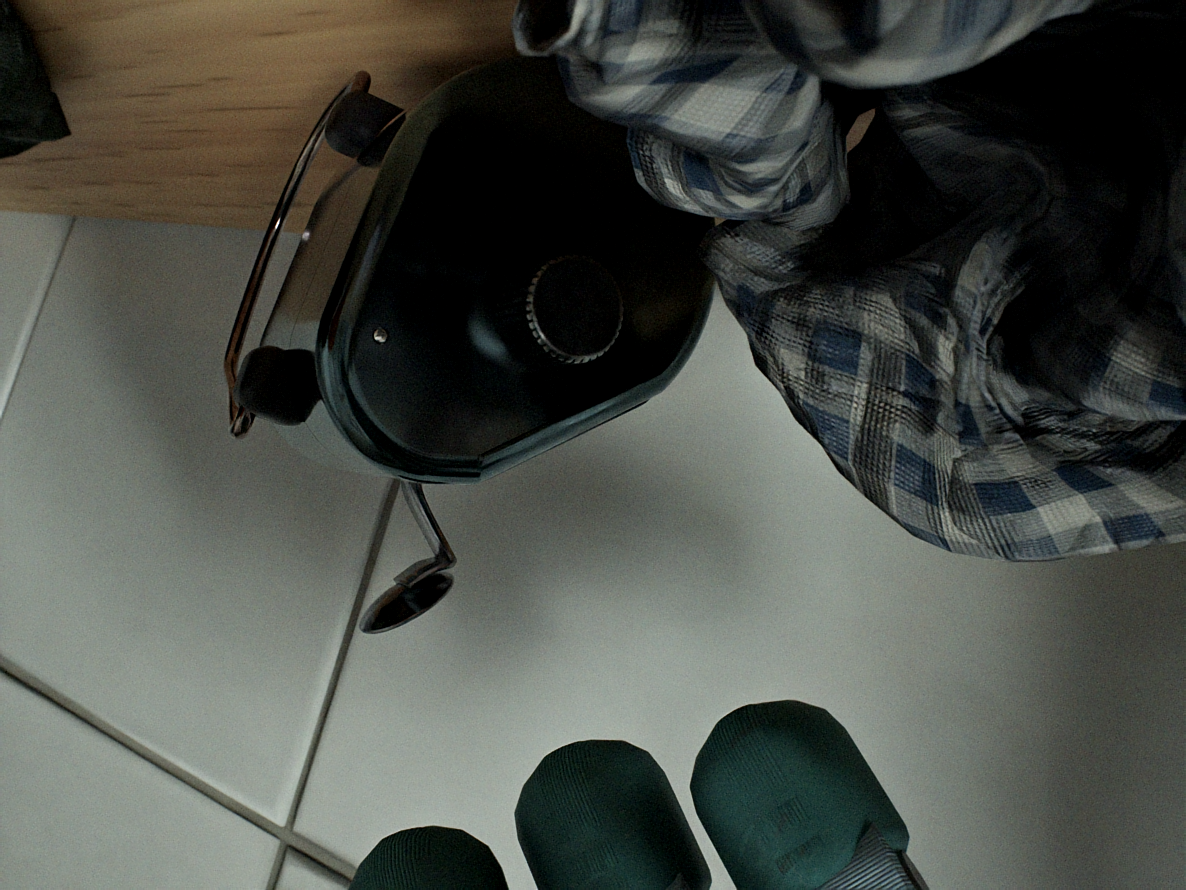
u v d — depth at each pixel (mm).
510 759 187
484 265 119
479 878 113
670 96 80
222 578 237
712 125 82
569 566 192
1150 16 75
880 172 110
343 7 130
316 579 222
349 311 113
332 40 140
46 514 279
